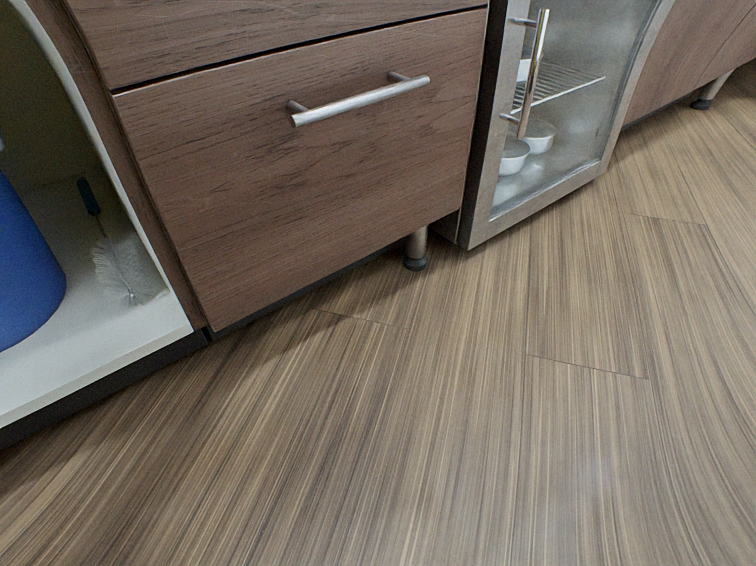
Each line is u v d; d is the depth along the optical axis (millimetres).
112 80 320
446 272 785
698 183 979
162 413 595
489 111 603
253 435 566
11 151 743
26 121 733
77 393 570
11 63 689
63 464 542
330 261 584
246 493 511
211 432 571
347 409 587
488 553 452
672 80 949
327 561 453
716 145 1112
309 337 684
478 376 618
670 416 557
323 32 402
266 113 412
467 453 536
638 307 703
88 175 816
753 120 1199
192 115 372
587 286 744
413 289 756
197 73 356
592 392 591
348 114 470
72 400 571
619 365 621
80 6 287
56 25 301
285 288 560
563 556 445
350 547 463
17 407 441
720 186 965
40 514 501
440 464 527
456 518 481
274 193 468
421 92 517
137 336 508
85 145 807
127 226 680
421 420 571
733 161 1045
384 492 506
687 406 566
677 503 480
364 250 615
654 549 450
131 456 548
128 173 384
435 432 558
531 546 454
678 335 655
